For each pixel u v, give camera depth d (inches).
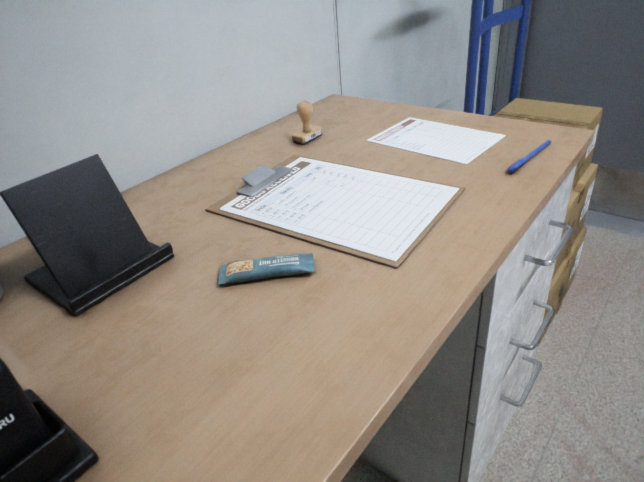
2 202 27.18
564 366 53.07
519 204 26.76
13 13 25.11
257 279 22.60
